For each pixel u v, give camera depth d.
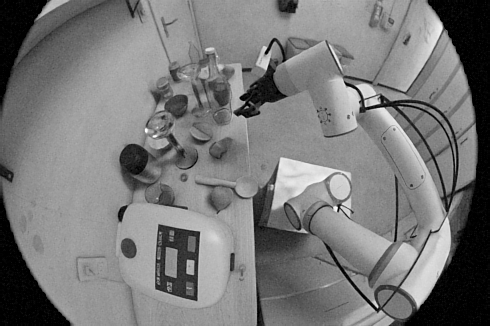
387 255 0.129
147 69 0.582
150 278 0.198
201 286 0.196
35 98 0.096
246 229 0.421
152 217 0.265
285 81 0.281
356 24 1.067
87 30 0.191
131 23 0.381
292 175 0.694
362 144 1.317
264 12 1.188
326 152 1.303
